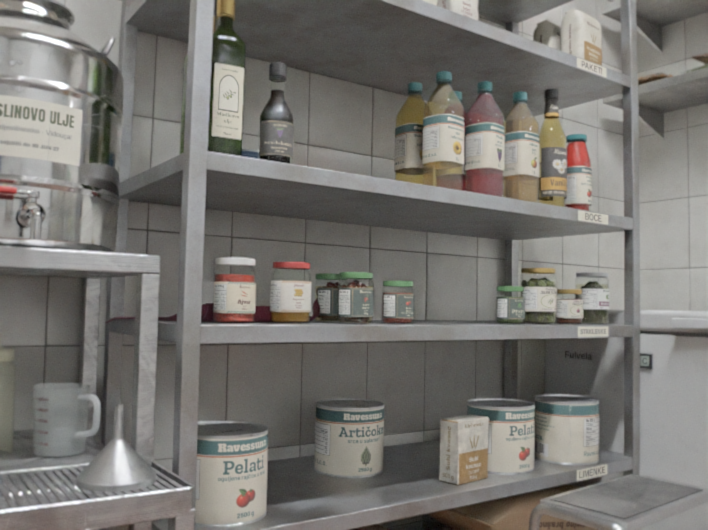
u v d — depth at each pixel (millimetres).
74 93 1063
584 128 2423
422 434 1936
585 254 2393
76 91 1066
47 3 1134
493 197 1481
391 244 1900
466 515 1583
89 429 1380
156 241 1521
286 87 1729
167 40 1554
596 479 1910
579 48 1748
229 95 1177
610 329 1703
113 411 1410
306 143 1756
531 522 1401
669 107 2424
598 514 1313
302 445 1712
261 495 1190
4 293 1339
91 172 1094
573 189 1720
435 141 1473
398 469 1578
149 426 1089
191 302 1079
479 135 1533
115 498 879
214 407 1583
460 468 1446
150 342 1096
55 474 1003
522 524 1583
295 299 1243
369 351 1842
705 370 1673
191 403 1072
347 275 1314
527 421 1570
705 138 2365
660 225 2491
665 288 2461
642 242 2548
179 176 1172
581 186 1715
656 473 1762
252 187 1269
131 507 890
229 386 1606
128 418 1468
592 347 1948
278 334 1167
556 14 2362
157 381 1509
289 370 1700
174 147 1554
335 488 1401
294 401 1704
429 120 1488
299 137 1744
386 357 1874
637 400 1755
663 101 2357
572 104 1970
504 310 1559
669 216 2463
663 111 2475
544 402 1695
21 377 1350
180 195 1381
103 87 1120
